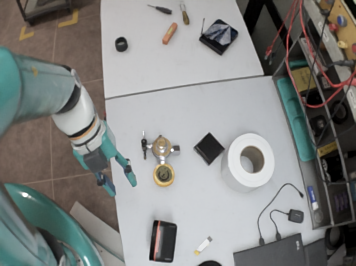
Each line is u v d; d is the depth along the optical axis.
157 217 0.792
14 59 0.183
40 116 0.277
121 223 0.778
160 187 0.824
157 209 0.801
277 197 0.836
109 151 0.446
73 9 1.967
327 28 0.422
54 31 1.880
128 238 0.764
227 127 0.908
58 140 1.588
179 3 1.090
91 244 0.565
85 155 0.422
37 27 1.892
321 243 0.750
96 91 1.720
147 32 1.022
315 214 0.802
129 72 0.954
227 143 0.888
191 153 0.868
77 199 1.477
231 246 0.776
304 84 0.818
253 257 0.740
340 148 0.627
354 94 0.384
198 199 0.820
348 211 0.679
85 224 1.288
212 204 0.817
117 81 0.939
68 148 1.577
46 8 1.785
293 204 0.831
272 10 1.226
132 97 0.921
